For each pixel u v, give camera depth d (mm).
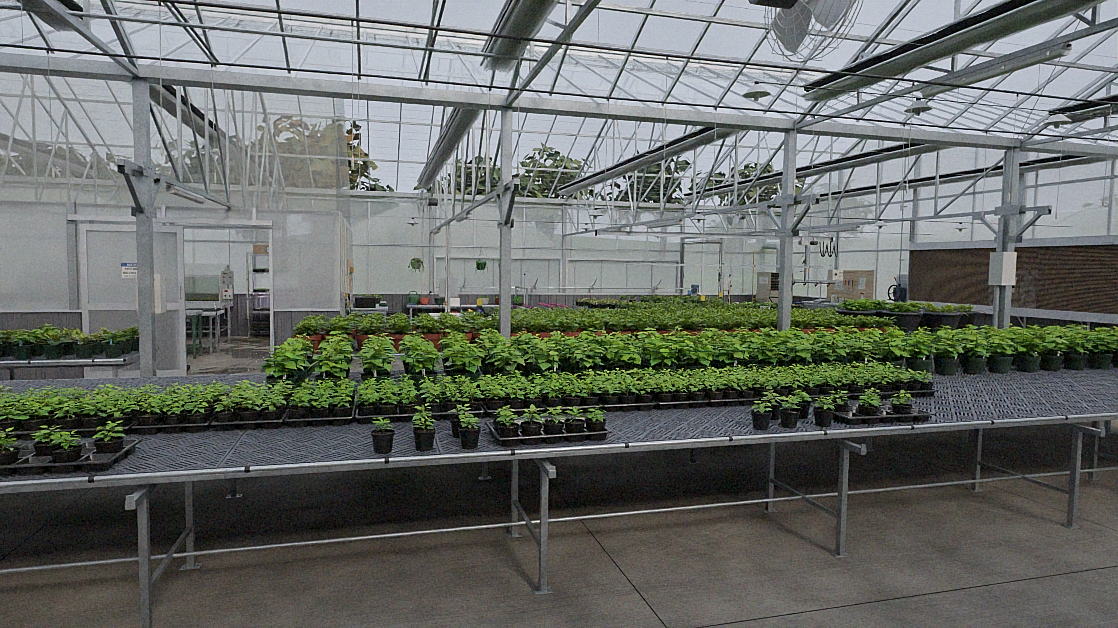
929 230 13337
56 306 8781
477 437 3201
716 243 16278
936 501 4695
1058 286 10607
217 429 3456
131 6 8877
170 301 9046
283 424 3630
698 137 8835
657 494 4761
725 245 17737
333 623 2994
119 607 3107
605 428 3430
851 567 3631
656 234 12325
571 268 16702
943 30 5052
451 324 6716
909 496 4792
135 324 8951
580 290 16806
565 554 3746
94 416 3338
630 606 3180
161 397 3557
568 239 16554
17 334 5842
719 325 7605
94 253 8766
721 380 4267
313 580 3398
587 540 3942
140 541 2796
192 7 9870
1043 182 11058
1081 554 3840
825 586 3408
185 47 7130
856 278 15201
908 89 5799
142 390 3683
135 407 3471
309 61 7231
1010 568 3646
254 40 7674
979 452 4909
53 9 4154
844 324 8071
